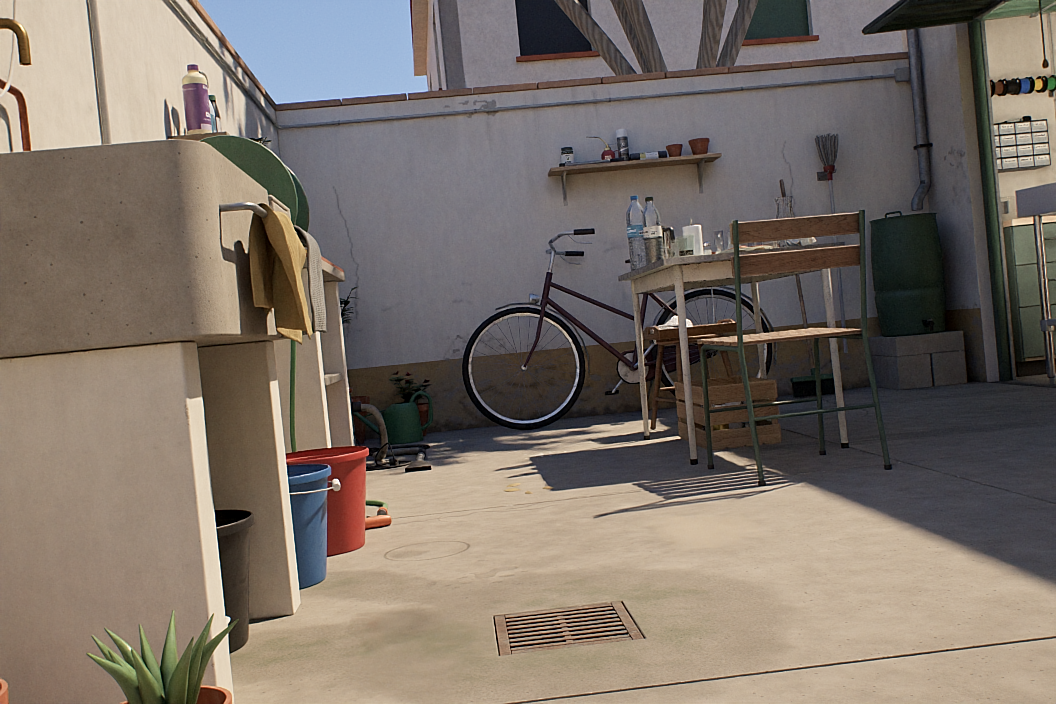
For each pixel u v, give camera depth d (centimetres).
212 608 146.2
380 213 596.5
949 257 599.0
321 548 236.8
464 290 600.3
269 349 211.4
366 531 297.3
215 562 150.5
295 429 352.6
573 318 564.5
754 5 760.1
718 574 208.7
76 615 143.2
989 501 253.7
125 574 143.6
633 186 606.1
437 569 238.6
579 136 603.6
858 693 138.3
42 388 142.6
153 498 143.7
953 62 572.3
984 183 565.6
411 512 322.9
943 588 183.3
